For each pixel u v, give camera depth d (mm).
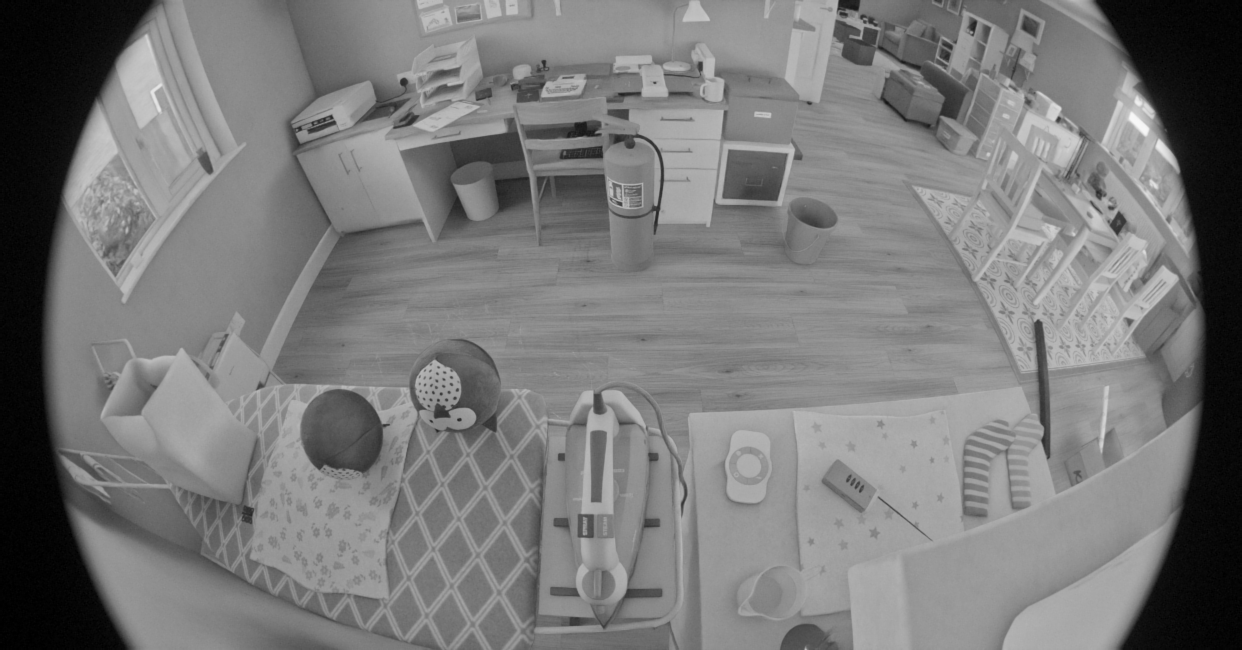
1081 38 1665
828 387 1631
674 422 1580
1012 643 67
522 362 1760
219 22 884
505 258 2140
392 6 1549
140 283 864
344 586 463
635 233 1848
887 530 519
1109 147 2030
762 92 1762
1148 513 74
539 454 602
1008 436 566
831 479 560
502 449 604
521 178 2592
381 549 503
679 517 557
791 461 603
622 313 1893
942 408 631
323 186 2027
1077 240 1377
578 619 1155
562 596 500
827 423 631
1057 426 1377
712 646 454
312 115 1657
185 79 908
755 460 600
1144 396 1325
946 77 3014
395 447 600
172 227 1002
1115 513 84
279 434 613
